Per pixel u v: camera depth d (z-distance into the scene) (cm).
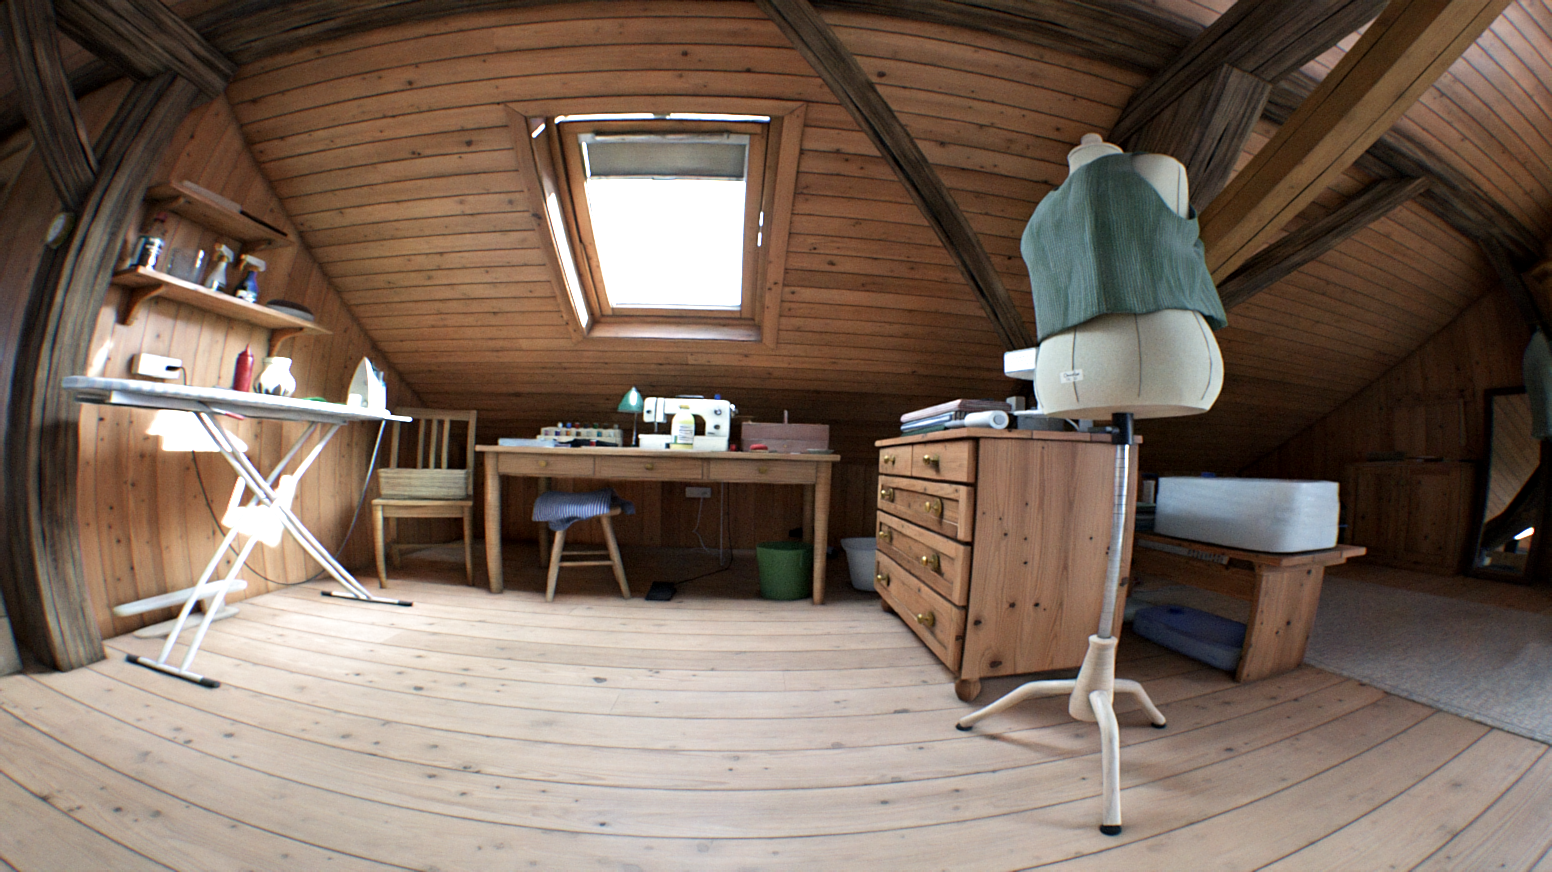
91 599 59.2
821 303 203.5
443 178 127.7
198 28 43.6
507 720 86.7
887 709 108.5
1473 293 177.1
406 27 76.3
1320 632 135.4
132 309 70.1
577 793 65.9
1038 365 91.2
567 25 89.3
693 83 113.0
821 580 200.7
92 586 60.4
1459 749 53.2
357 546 187.9
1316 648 122.1
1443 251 155.0
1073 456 115.6
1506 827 28.7
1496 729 54.2
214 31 45.9
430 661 108.5
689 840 57.5
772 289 193.1
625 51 100.3
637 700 105.6
